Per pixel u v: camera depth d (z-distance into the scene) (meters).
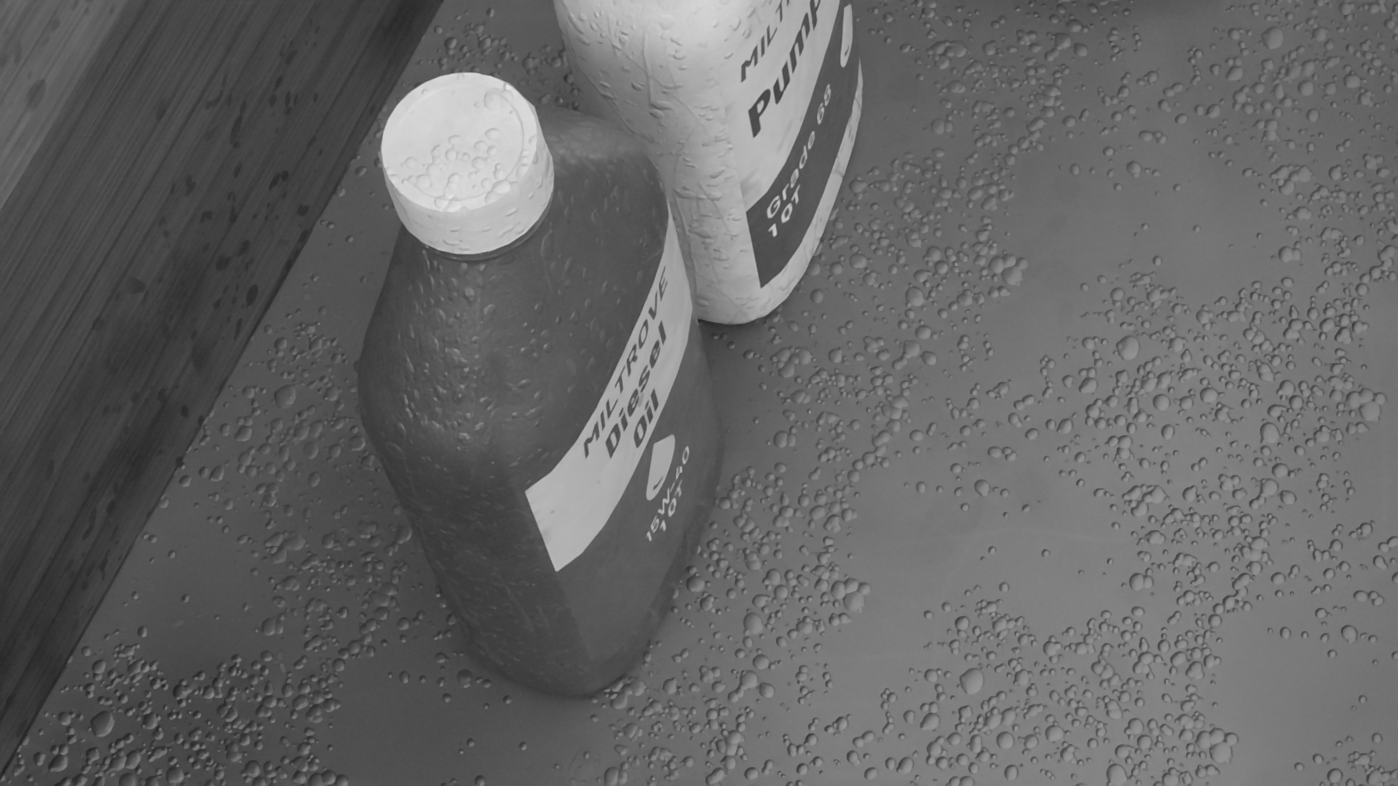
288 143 1.403
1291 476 0.953
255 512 0.984
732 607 0.956
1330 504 0.949
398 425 0.804
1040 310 0.983
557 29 1.039
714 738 0.941
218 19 1.301
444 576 0.887
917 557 0.956
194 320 1.381
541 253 0.783
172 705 0.962
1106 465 0.961
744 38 0.858
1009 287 0.987
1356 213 0.984
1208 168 0.995
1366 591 0.937
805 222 0.971
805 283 0.995
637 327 0.834
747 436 0.977
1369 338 0.968
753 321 0.991
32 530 1.315
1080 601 0.945
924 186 1.003
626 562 0.898
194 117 1.313
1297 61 1.006
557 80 1.032
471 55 1.038
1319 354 0.967
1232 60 1.009
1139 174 0.997
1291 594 0.939
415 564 0.972
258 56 1.346
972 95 1.014
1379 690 0.925
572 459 0.825
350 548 0.976
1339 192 0.988
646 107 0.875
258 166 1.384
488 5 1.045
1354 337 0.968
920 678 0.941
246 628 0.969
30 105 0.794
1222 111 1.002
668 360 0.871
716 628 0.954
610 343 0.818
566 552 0.859
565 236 0.790
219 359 1.418
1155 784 0.921
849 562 0.957
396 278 0.792
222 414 0.998
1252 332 0.973
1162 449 0.961
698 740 0.941
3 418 1.259
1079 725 0.931
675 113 0.874
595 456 0.838
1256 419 0.962
